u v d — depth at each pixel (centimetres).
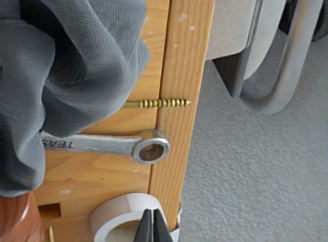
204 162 80.0
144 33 36.0
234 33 55.3
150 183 47.3
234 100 89.7
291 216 75.1
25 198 37.3
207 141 83.0
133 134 42.4
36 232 38.7
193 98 41.4
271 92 60.6
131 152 42.4
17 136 30.9
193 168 79.1
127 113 40.6
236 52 57.7
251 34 56.8
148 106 39.6
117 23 30.1
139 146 41.7
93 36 27.7
